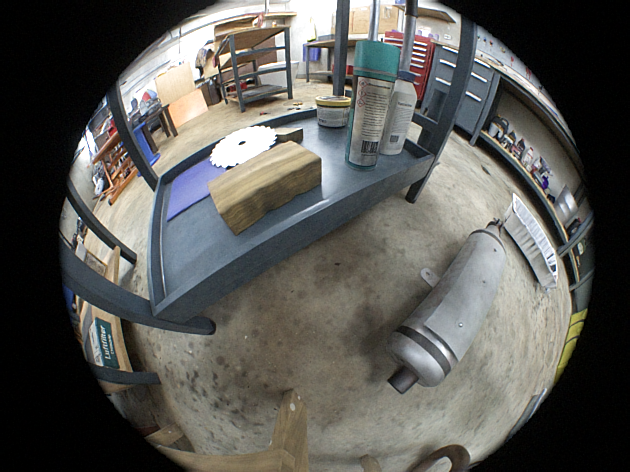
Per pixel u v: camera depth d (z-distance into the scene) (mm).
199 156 330
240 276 204
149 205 472
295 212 240
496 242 262
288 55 724
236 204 182
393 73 131
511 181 725
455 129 1084
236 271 187
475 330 177
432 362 166
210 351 251
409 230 413
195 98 1198
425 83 909
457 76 125
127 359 101
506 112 544
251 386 225
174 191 272
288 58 753
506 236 424
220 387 211
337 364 261
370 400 219
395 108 230
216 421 155
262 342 276
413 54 689
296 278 345
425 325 204
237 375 233
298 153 229
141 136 483
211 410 171
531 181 512
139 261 335
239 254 172
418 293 330
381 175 245
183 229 224
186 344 247
